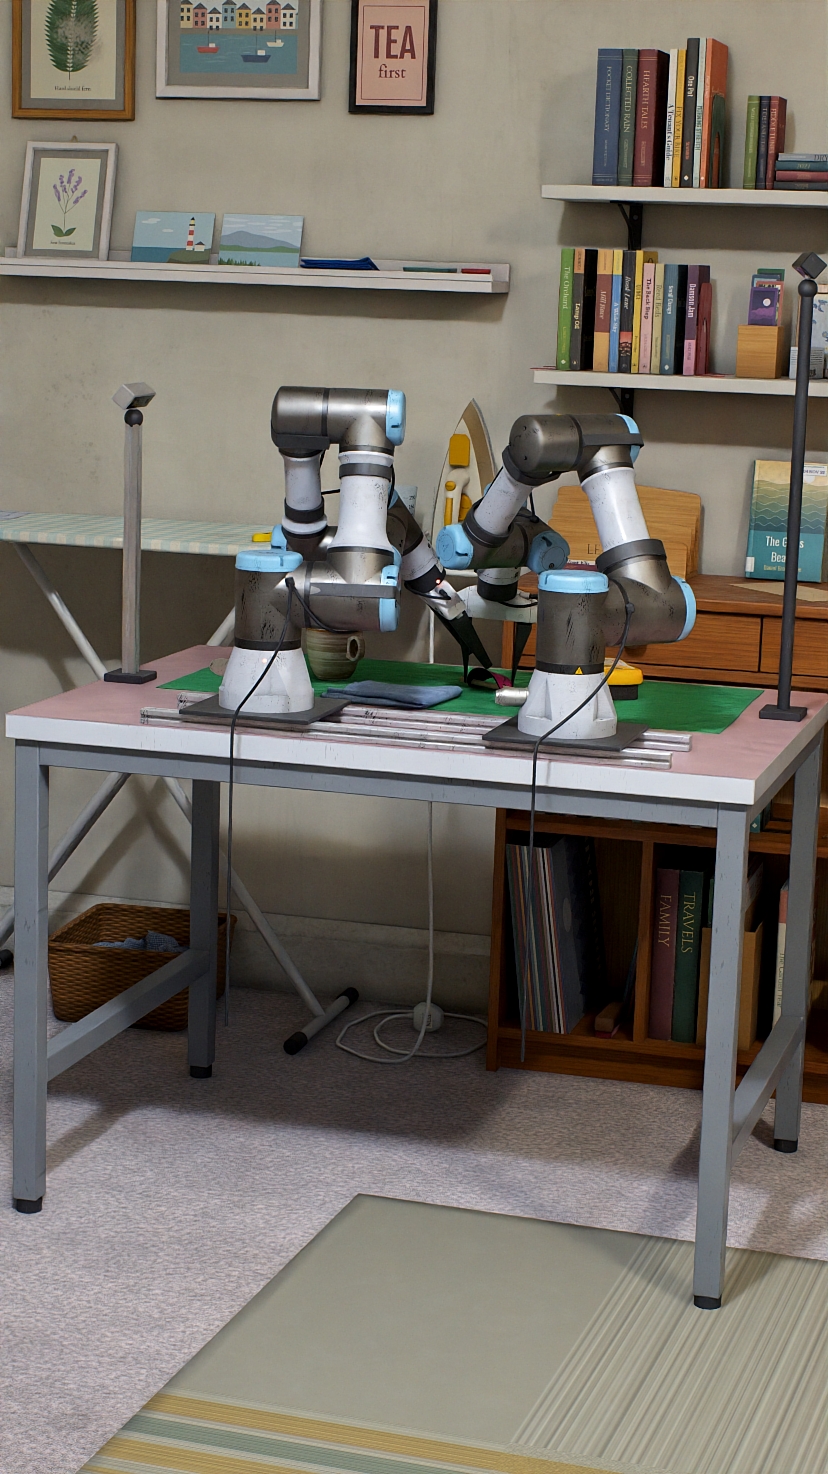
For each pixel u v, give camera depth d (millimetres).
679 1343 3303
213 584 4756
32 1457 2942
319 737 3440
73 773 4893
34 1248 3554
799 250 4376
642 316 4301
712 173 4261
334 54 4536
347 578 3459
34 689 4886
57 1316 3331
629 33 4393
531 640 4253
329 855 4780
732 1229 3710
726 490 4474
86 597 4827
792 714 3699
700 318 4300
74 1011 4580
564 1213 3751
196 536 4441
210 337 4680
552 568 3652
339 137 4557
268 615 3470
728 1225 3725
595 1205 3787
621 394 4491
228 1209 3723
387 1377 3174
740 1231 3704
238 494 4714
